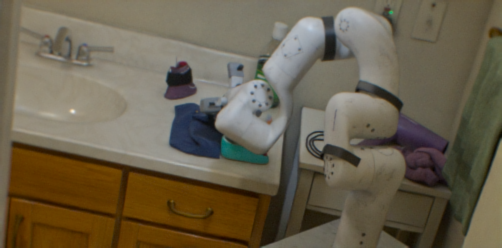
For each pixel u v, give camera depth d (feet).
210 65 9.558
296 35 7.330
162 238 8.504
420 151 8.995
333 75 9.640
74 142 8.061
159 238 8.505
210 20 9.420
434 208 9.010
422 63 9.549
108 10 9.414
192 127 8.613
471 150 7.705
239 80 8.106
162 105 8.969
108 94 9.118
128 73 9.388
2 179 3.347
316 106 9.804
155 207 8.357
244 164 8.355
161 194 8.294
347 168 6.943
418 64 9.555
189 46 9.476
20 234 8.537
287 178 10.206
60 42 8.814
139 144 8.259
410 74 9.607
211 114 8.500
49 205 8.401
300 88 9.718
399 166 7.105
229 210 8.344
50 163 8.192
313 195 8.983
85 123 8.372
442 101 9.731
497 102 7.289
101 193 8.311
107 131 8.331
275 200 10.337
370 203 7.193
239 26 9.437
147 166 8.137
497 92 7.425
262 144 7.709
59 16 9.389
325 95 9.744
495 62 7.581
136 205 8.354
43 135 8.043
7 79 3.149
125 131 8.399
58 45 8.805
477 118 7.624
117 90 9.063
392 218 9.069
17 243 8.583
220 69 9.574
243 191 8.322
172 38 9.500
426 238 9.166
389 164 7.065
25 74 9.142
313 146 9.050
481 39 9.401
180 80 9.056
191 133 8.523
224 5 9.344
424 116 9.815
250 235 8.457
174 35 9.506
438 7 9.261
